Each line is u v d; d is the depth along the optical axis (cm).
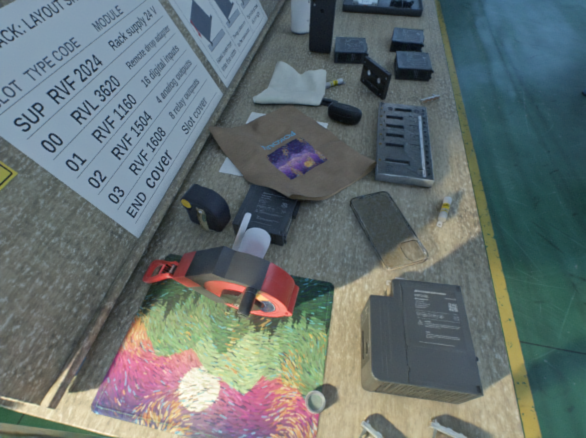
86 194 43.9
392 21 105.6
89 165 44.9
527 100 217.5
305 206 57.0
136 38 55.3
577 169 176.1
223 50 77.4
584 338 120.5
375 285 47.5
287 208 52.6
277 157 64.2
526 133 195.7
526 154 184.0
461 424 36.8
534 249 144.7
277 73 81.2
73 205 42.3
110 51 50.5
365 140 68.1
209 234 53.5
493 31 284.0
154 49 58.4
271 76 84.7
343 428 36.6
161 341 42.7
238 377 39.9
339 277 48.4
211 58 72.8
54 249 39.6
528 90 225.1
